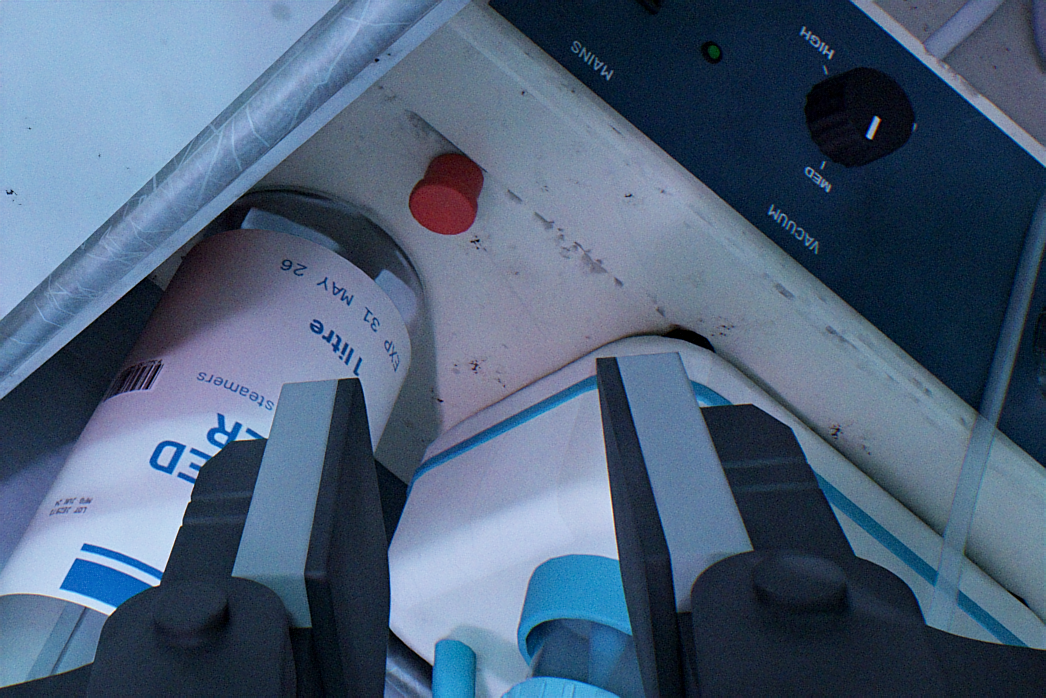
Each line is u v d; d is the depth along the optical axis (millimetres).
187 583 99
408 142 493
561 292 505
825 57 494
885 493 479
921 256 482
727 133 470
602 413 130
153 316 505
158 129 306
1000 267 491
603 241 483
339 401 129
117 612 100
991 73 676
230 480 127
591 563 445
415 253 523
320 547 105
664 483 106
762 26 489
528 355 530
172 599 97
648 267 481
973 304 483
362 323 489
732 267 466
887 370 467
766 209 466
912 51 510
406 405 577
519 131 470
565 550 452
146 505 428
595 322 506
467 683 498
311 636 102
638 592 109
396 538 523
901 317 471
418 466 546
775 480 111
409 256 525
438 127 483
